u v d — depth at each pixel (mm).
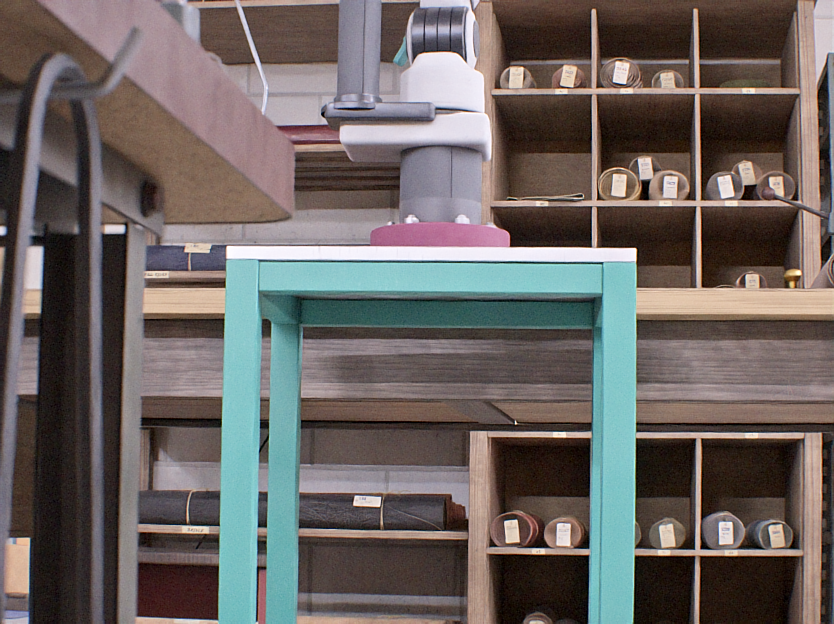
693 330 2444
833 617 4508
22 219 576
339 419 3143
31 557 3308
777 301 2364
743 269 5071
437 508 4588
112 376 864
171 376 2530
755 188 4701
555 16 4771
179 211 988
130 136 786
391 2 4668
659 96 4596
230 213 992
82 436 652
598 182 4571
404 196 2128
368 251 1955
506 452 5098
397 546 5118
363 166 4871
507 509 5079
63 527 859
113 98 712
